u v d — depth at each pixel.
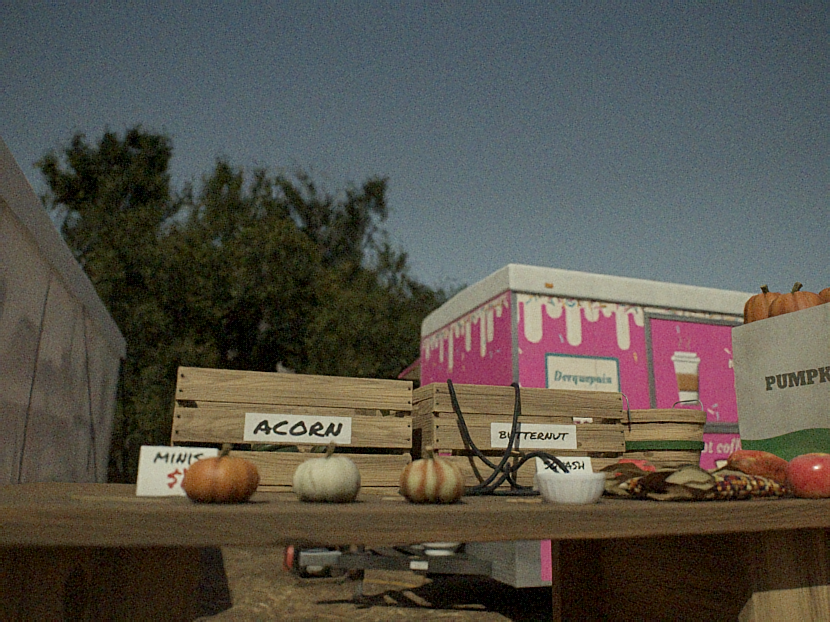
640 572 1.391
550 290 4.211
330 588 4.984
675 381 4.344
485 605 4.431
